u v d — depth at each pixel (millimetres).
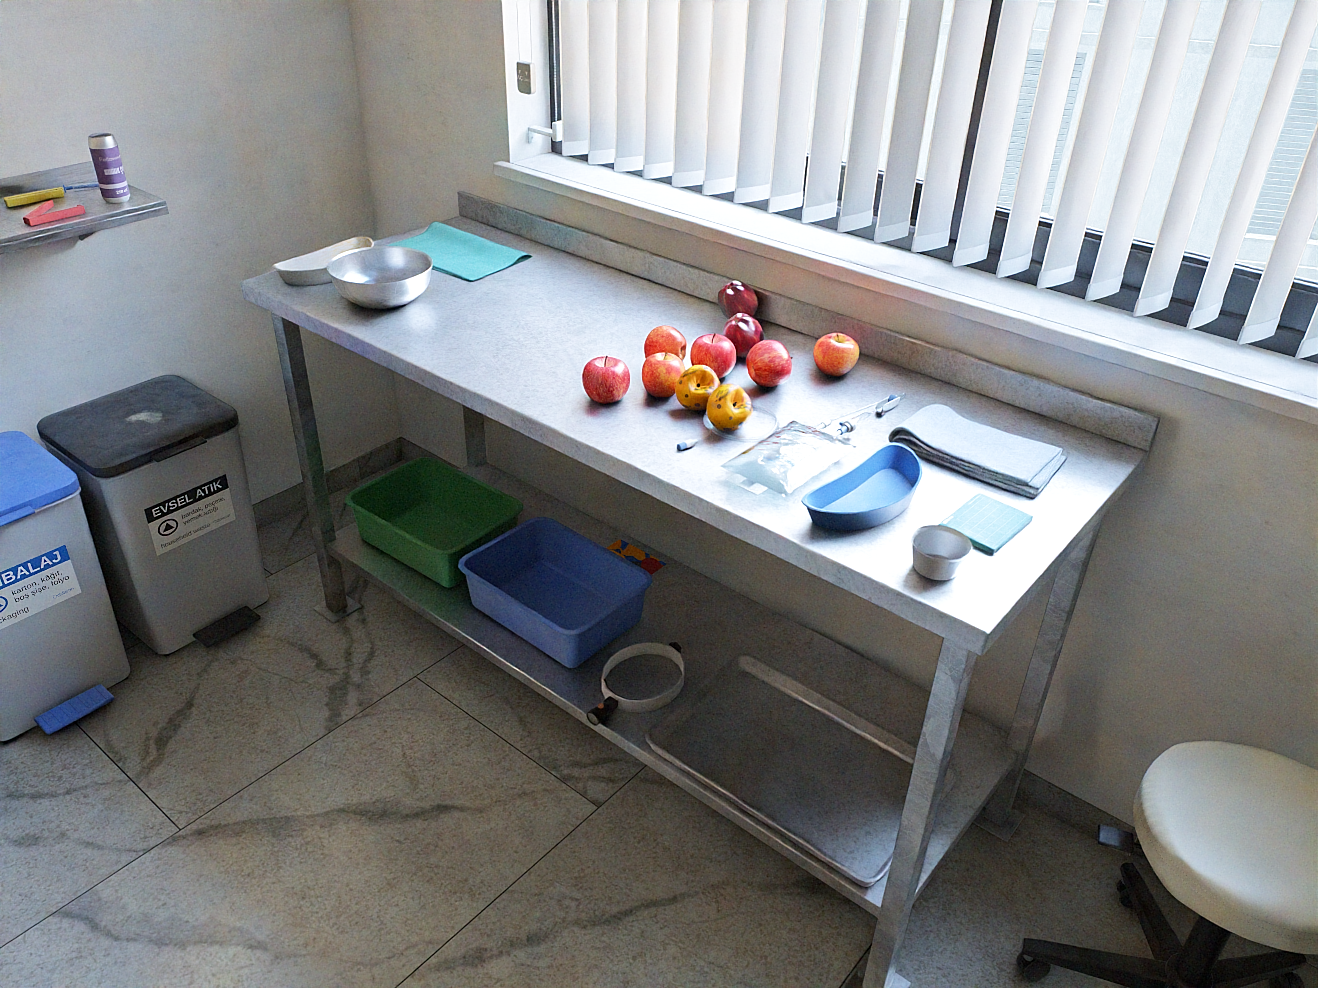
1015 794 2159
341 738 2333
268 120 2565
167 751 2286
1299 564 1673
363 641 2605
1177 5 1515
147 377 2569
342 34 2632
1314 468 1600
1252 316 1607
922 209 1883
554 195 2417
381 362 1973
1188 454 1716
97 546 2452
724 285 2071
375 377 3127
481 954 1904
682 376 1757
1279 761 1652
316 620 2666
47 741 2300
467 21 2369
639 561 2548
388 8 2521
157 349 2563
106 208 2144
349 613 2687
